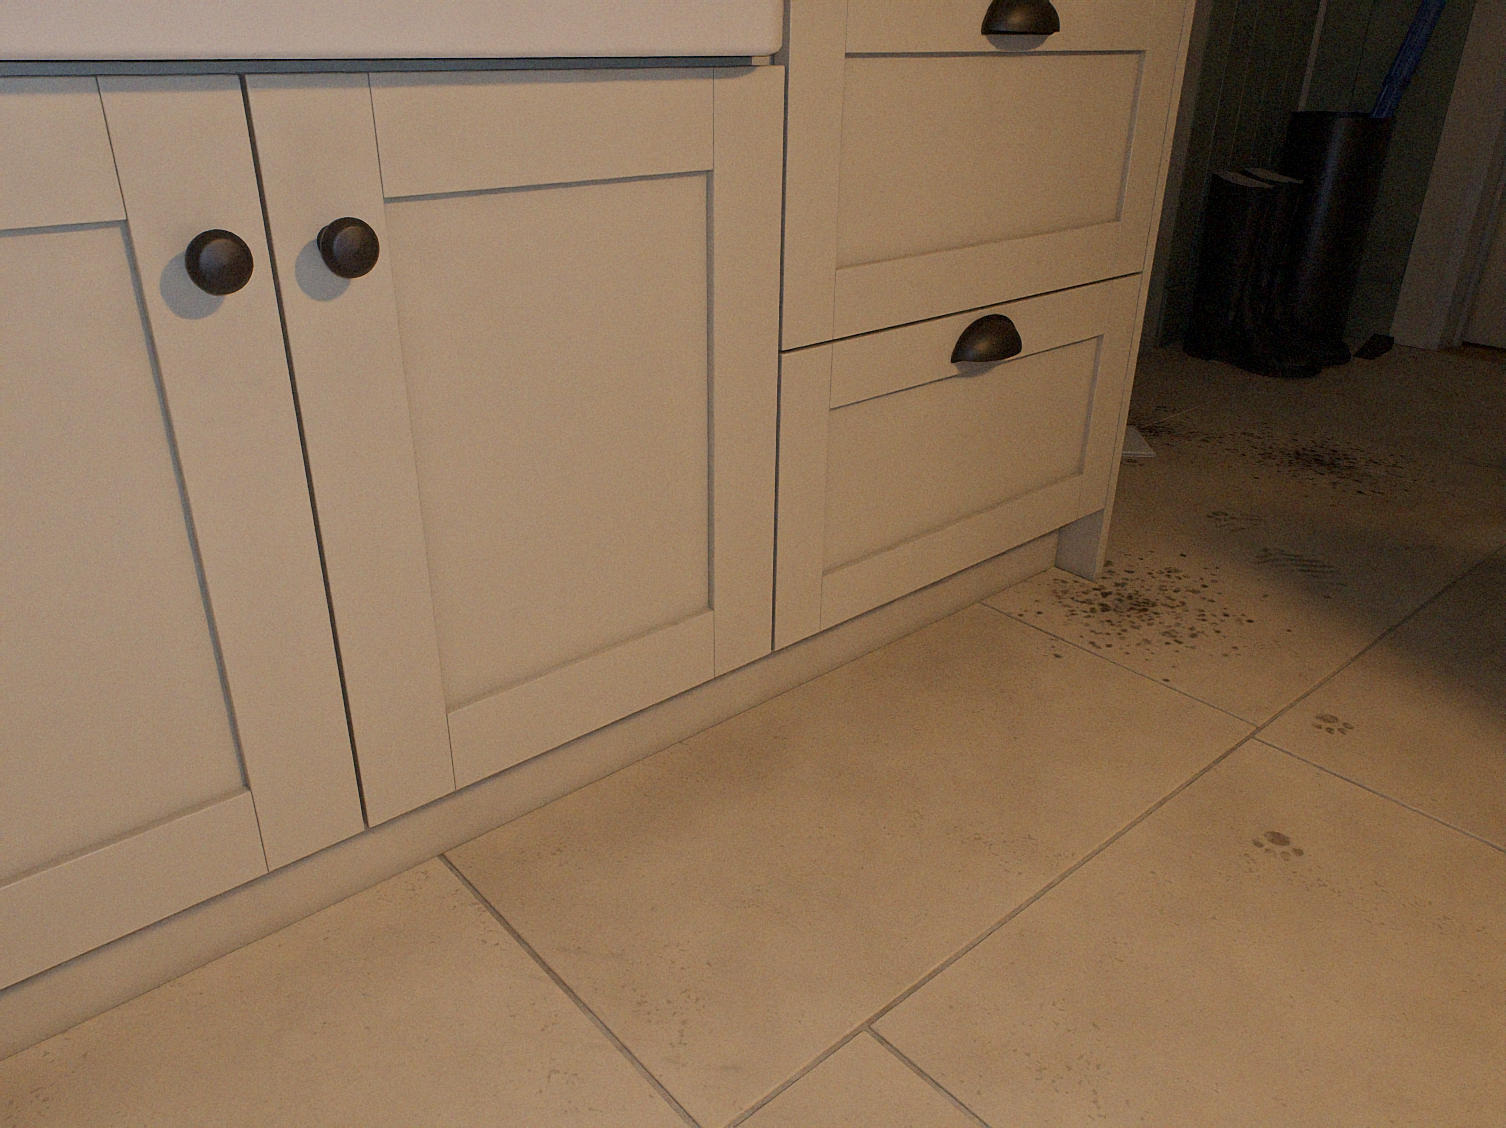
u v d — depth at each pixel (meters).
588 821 1.007
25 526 0.625
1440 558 1.535
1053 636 1.331
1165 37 1.163
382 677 0.798
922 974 0.851
